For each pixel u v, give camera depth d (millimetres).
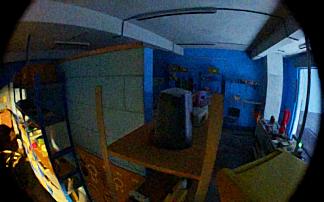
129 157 474
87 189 1369
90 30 1760
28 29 1457
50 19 1072
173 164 439
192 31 2906
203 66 5159
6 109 3527
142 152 511
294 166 702
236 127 5006
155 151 520
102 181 1068
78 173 1358
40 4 866
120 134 913
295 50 2314
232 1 1246
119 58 810
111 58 836
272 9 1061
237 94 4796
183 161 453
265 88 3950
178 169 412
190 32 3005
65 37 2668
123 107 860
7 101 3654
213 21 2100
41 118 886
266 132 2323
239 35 2640
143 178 854
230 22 1986
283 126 2020
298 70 2872
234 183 755
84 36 2934
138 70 771
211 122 332
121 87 839
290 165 738
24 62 4286
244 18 1661
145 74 776
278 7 943
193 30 2819
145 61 760
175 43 4248
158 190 772
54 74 1045
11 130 3608
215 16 1857
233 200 713
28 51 1795
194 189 766
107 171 542
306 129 3969
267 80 3729
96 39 3432
